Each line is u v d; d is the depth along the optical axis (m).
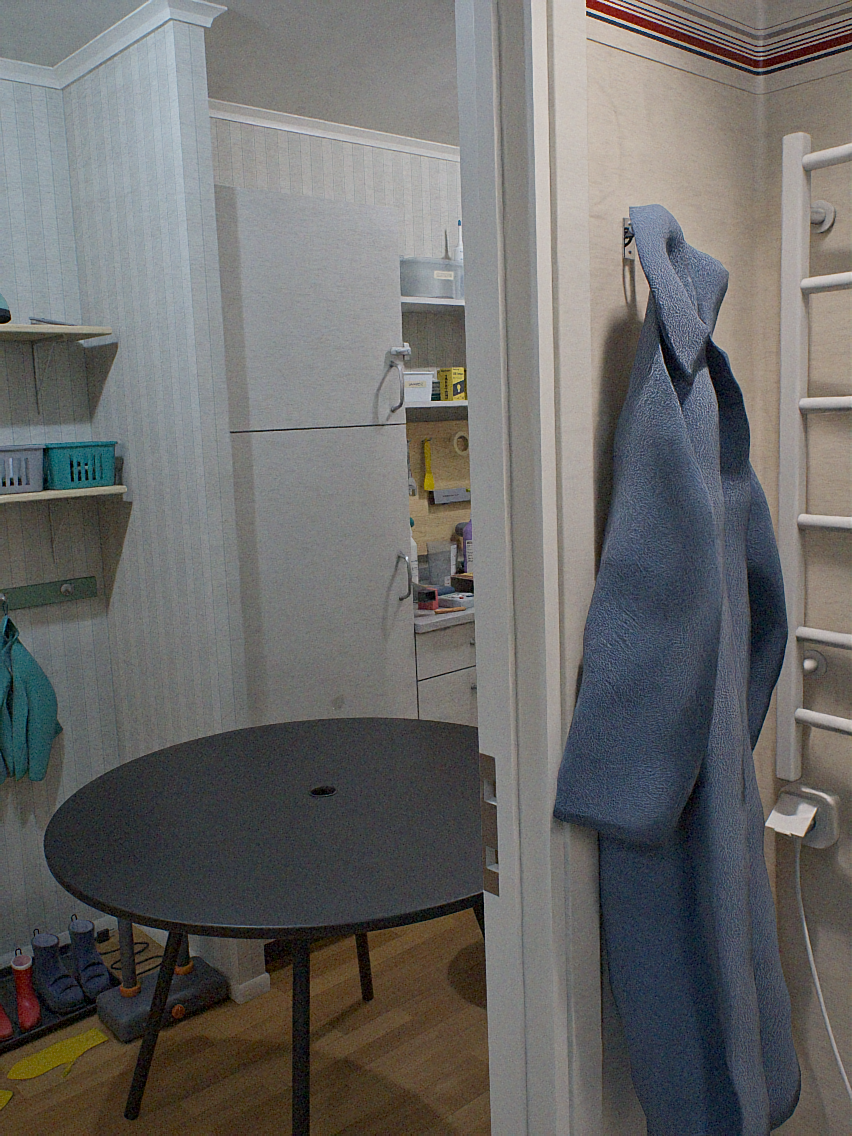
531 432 1.225
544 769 1.279
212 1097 2.324
